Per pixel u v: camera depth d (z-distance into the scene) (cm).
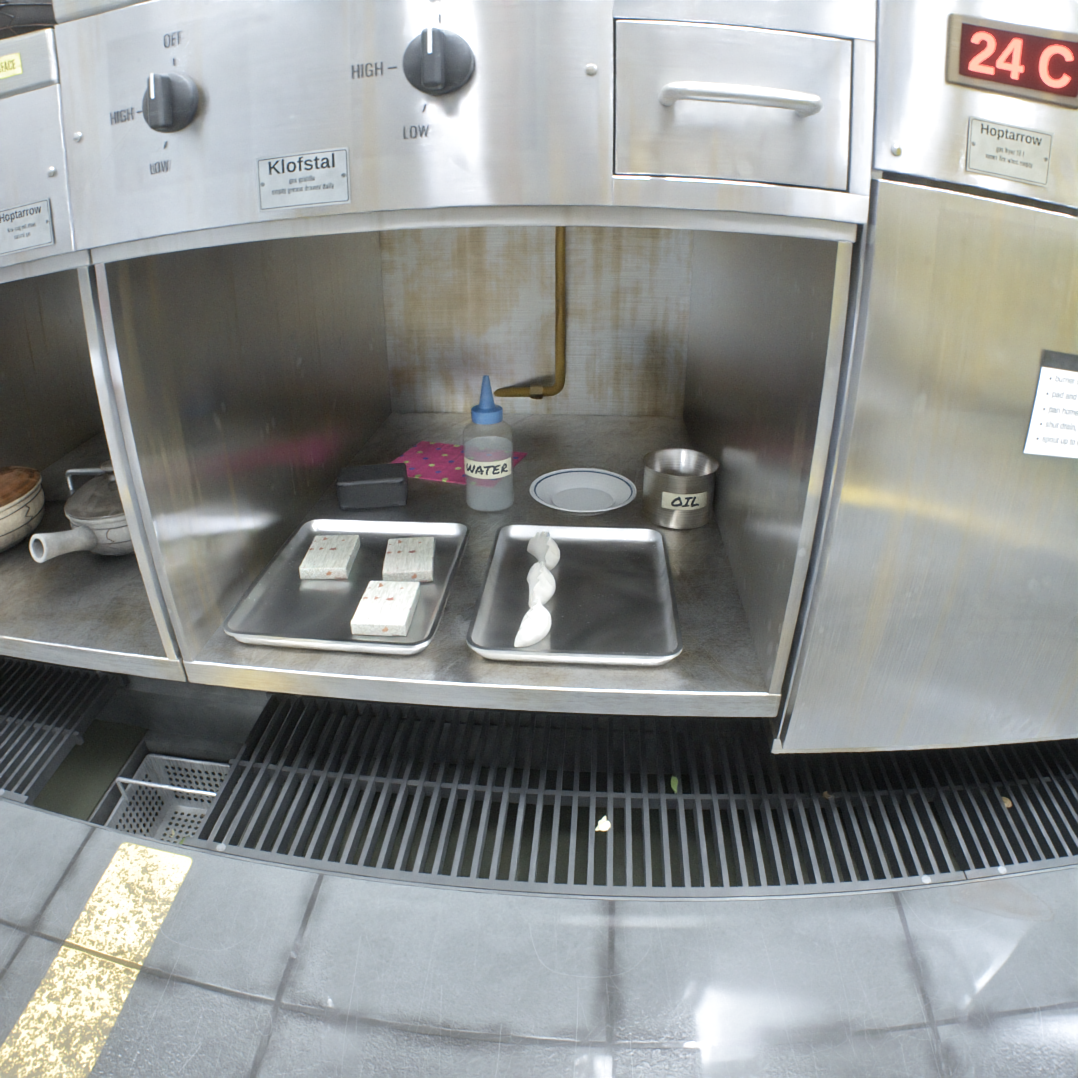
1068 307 43.4
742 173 42.3
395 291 128.7
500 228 122.0
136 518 60.9
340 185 44.5
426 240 123.9
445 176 44.1
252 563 82.2
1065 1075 43.5
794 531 58.0
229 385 74.2
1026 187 39.8
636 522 95.9
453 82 39.7
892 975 55.1
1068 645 56.9
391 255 125.6
